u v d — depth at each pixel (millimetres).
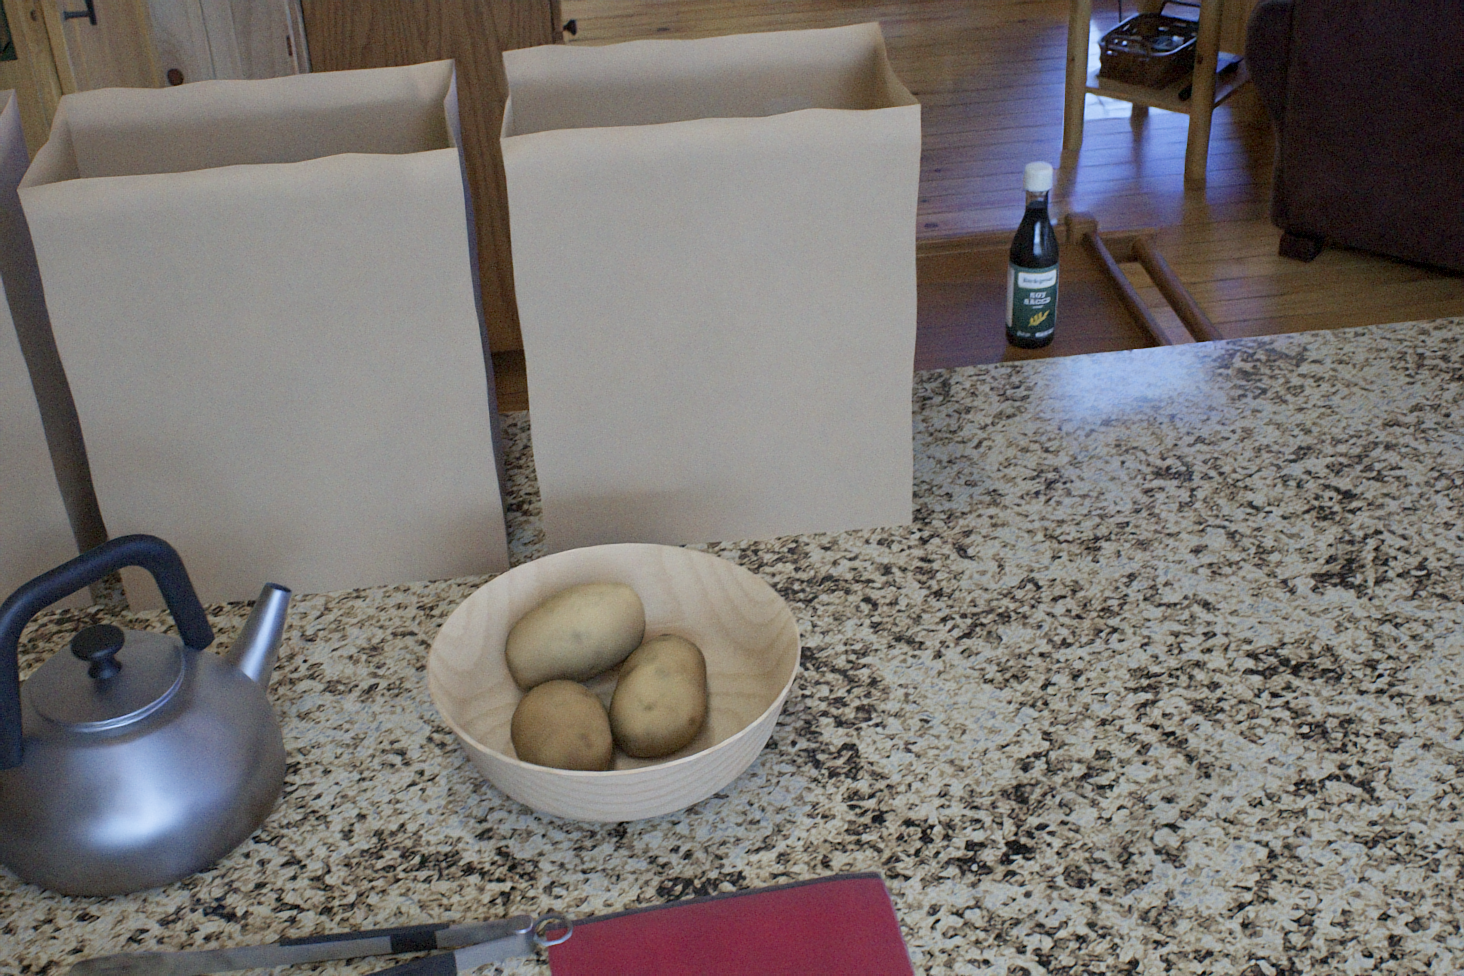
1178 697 1320
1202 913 1147
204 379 1357
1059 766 1264
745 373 1425
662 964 1115
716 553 1492
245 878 1205
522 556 1500
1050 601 1421
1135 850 1194
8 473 1394
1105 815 1222
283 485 1413
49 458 1392
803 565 1474
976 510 1529
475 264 1472
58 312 1312
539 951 1142
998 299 2087
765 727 1198
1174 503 1526
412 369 1376
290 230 1306
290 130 1443
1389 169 3664
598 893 1181
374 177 1293
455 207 1308
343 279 1329
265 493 1416
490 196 3349
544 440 1437
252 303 1331
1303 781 1242
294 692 1364
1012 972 1113
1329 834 1200
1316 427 1617
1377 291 3774
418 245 1322
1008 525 1509
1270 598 1413
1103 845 1199
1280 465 1568
